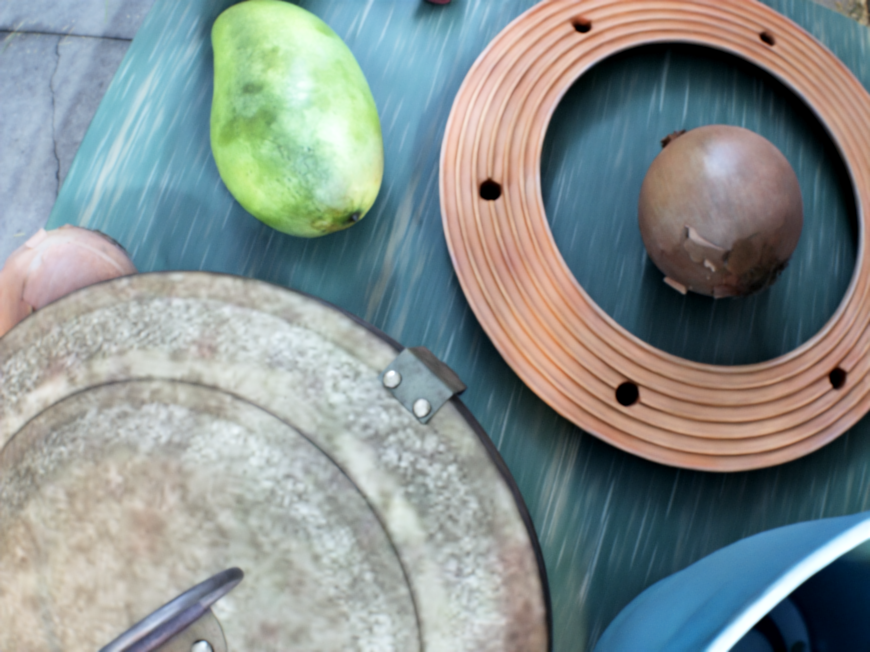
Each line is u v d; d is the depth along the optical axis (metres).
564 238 0.319
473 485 0.168
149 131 0.343
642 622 0.187
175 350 0.175
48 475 0.162
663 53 0.338
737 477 0.291
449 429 0.171
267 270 0.323
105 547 0.157
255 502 0.159
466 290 0.294
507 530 0.165
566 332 0.289
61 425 0.170
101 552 0.157
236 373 0.172
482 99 0.315
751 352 0.303
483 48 0.343
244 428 0.168
